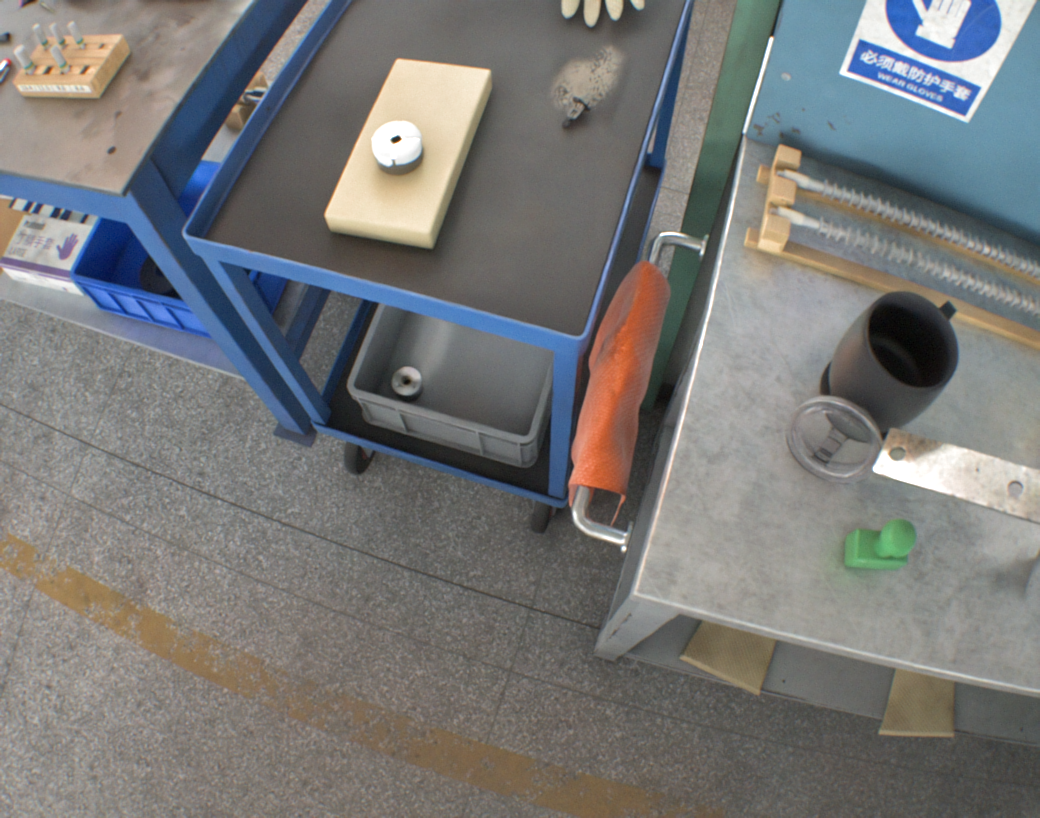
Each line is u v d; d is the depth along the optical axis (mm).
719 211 982
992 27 502
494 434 1184
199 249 793
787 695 1194
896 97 620
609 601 1424
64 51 797
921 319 575
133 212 839
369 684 1373
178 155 876
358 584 1441
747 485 621
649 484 1329
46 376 1608
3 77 835
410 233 777
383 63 900
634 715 1347
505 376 1346
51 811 1255
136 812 1268
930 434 633
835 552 599
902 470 547
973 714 1147
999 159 627
